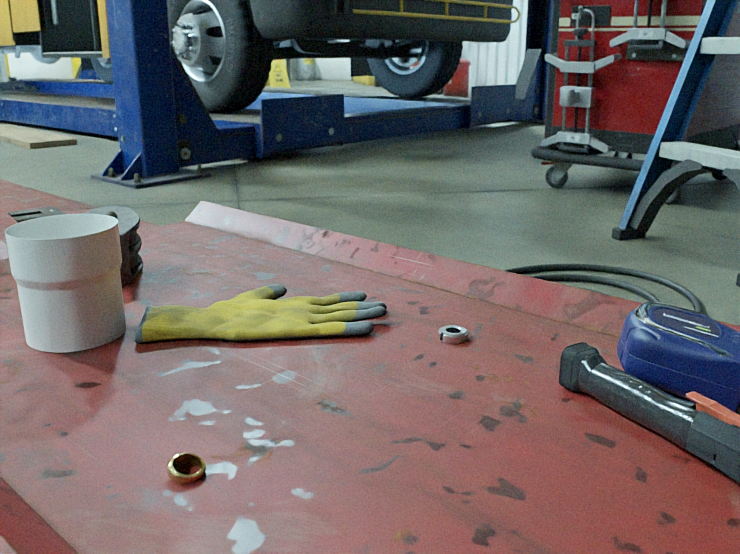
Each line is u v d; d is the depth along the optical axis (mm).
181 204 2440
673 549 352
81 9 4702
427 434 461
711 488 402
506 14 4408
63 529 365
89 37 4787
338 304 670
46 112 4698
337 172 3082
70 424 470
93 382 531
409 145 3968
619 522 373
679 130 1954
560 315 658
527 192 2662
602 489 402
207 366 560
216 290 737
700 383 482
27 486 402
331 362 568
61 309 570
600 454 438
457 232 2070
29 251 553
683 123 1945
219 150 3145
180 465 422
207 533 365
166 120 2858
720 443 400
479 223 2179
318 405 499
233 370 553
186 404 499
